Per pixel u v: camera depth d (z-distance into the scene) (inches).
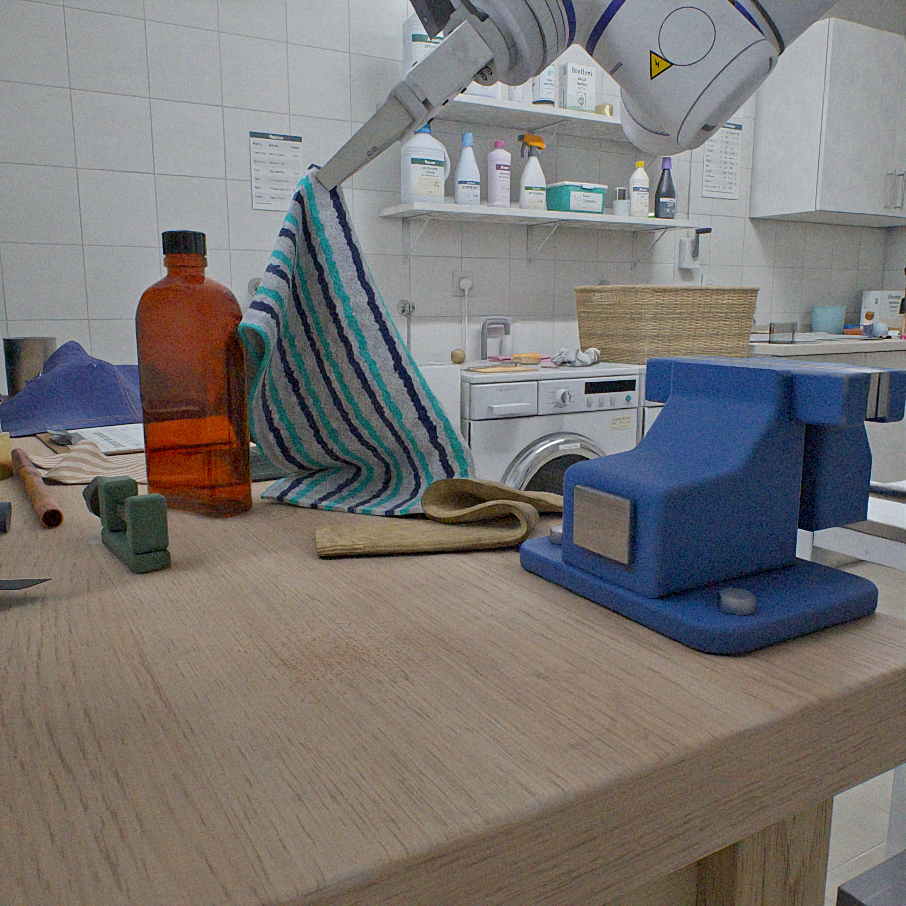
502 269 114.97
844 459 18.47
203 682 13.86
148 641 15.55
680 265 130.77
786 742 12.89
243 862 9.38
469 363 104.93
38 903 8.74
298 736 12.12
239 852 9.55
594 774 11.13
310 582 18.84
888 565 34.35
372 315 25.16
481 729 12.31
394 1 101.21
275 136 96.33
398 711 12.86
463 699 13.25
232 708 12.96
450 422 25.62
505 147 112.22
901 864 42.07
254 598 17.82
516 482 90.44
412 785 10.88
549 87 104.75
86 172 87.15
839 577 17.41
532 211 104.35
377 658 14.79
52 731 12.27
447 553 21.03
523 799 10.57
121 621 16.54
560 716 12.69
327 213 25.17
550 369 95.91
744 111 133.50
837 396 16.18
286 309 25.72
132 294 91.28
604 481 17.15
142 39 87.89
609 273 124.63
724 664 14.52
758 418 17.15
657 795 11.54
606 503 16.76
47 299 87.14
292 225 24.51
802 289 147.25
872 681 13.95
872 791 70.18
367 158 25.07
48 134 84.87
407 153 97.84
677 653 14.98
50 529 23.34
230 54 92.58
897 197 135.48
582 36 26.86
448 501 24.07
